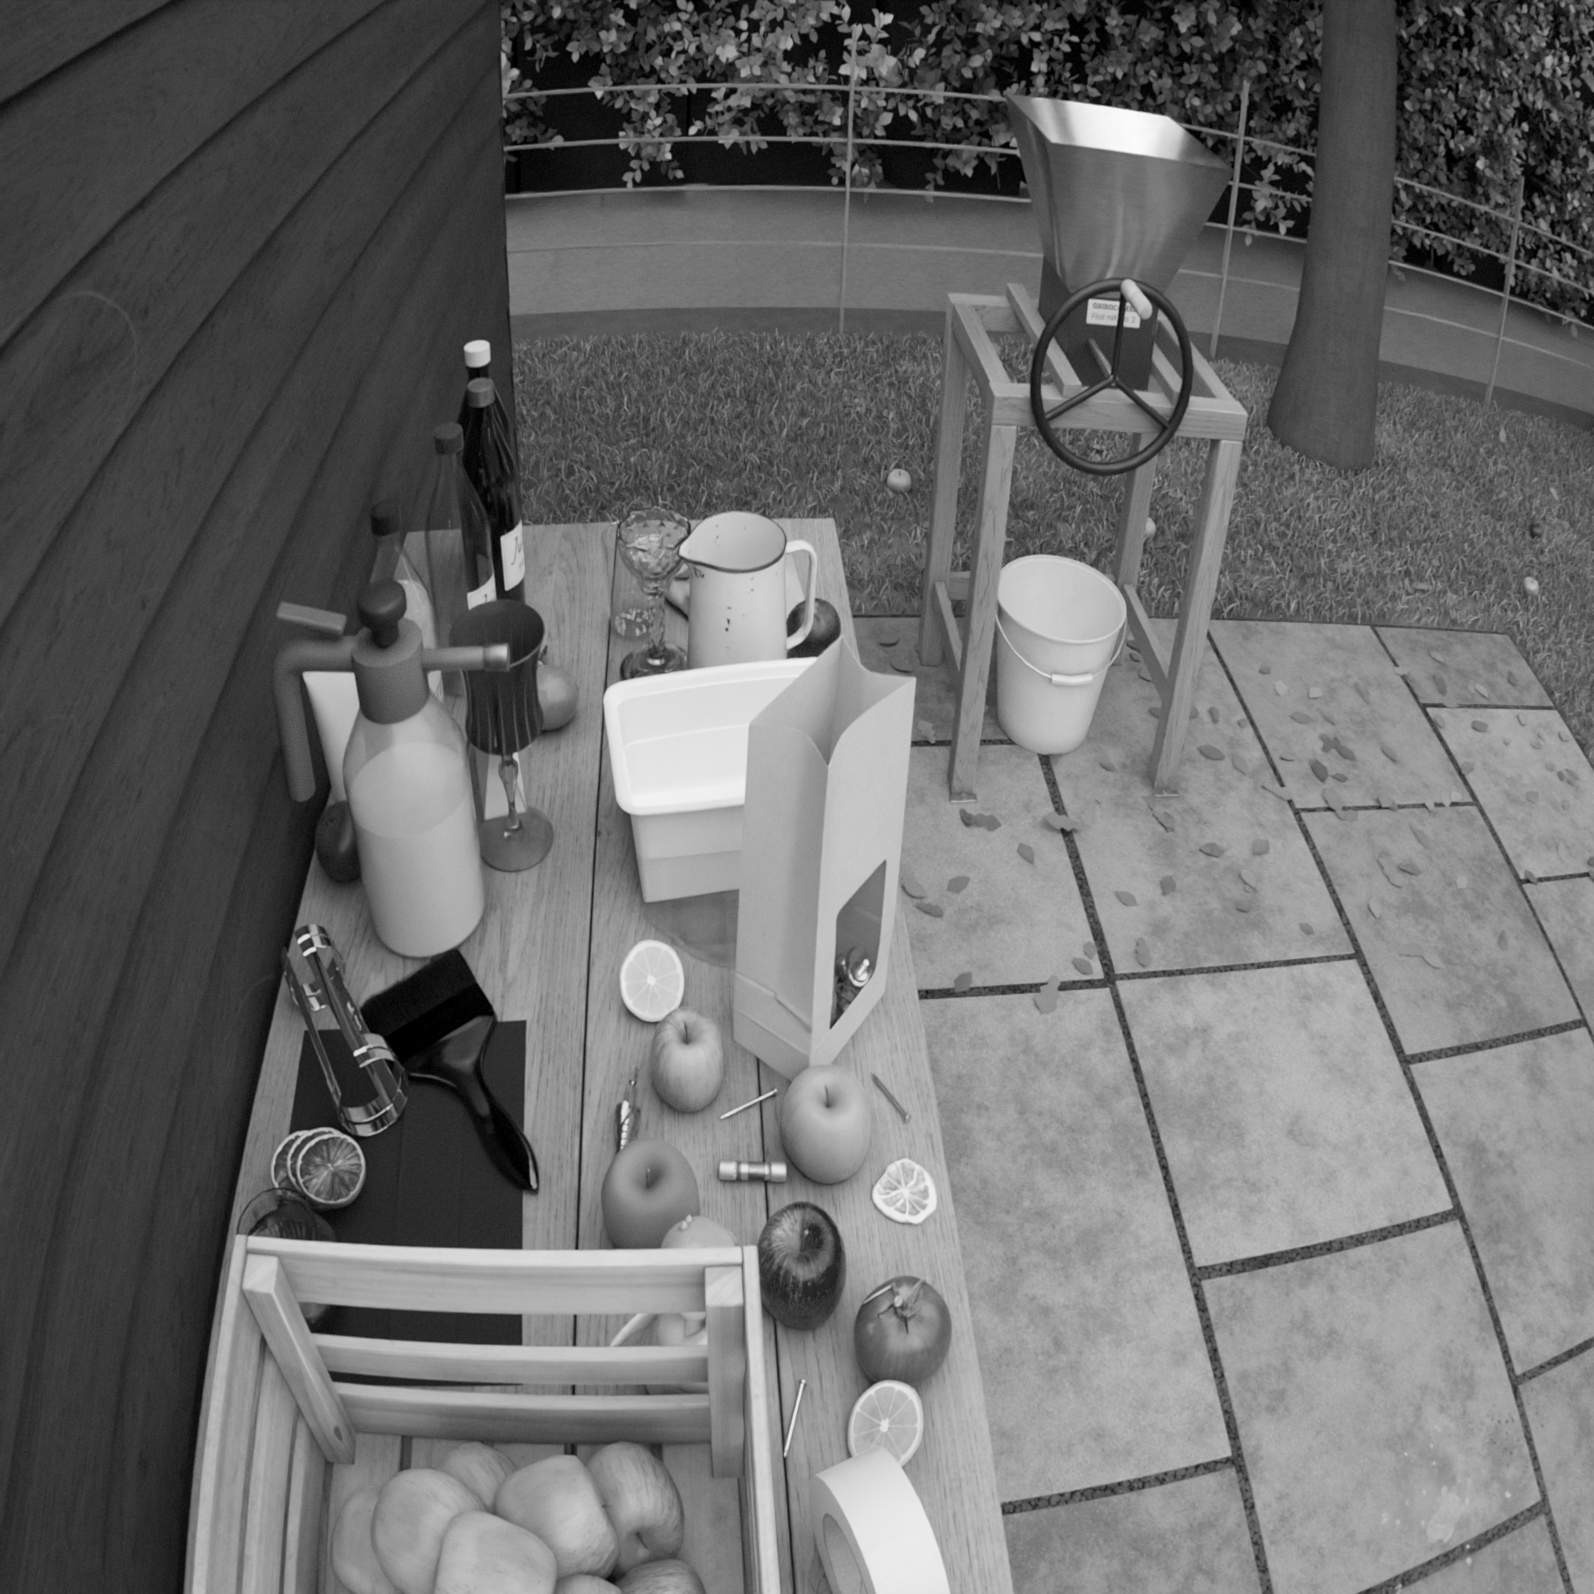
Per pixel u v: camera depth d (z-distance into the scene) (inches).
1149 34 192.29
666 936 43.57
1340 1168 75.74
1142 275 82.82
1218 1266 71.04
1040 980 87.22
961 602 120.88
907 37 207.36
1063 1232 72.88
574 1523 24.24
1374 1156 76.29
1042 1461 62.38
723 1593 27.54
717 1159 37.26
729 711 48.01
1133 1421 63.91
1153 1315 68.72
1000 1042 83.23
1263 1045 83.28
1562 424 178.17
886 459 141.37
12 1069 22.59
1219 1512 59.50
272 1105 37.28
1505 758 108.44
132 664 30.96
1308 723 110.15
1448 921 92.30
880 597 119.23
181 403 33.48
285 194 41.52
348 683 44.18
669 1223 33.27
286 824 45.26
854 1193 36.61
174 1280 31.14
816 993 36.93
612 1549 24.77
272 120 39.30
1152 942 90.13
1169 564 127.12
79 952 26.81
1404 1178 74.86
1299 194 226.05
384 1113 37.53
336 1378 30.97
